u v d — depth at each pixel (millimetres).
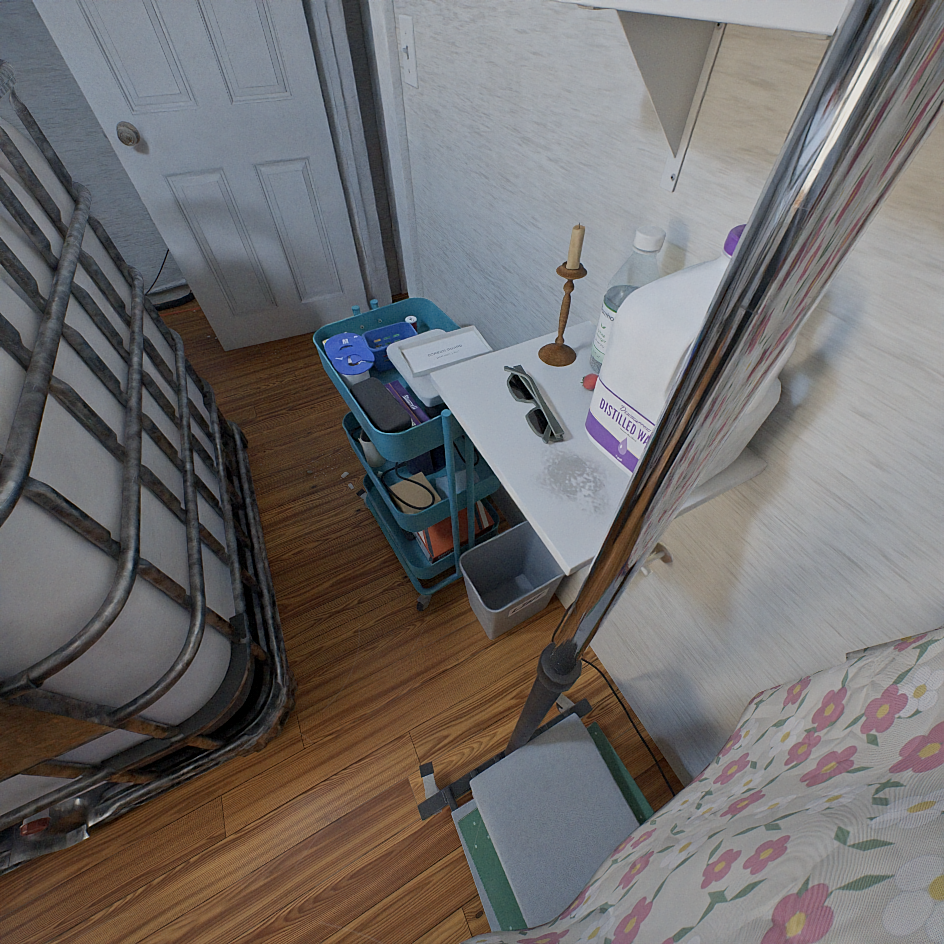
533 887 644
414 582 1299
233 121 1582
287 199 1819
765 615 621
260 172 1725
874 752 201
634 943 190
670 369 393
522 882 648
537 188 728
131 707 700
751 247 100
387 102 1104
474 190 913
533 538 1248
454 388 622
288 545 1492
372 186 1957
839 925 113
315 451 1768
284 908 929
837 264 95
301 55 1526
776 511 542
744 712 370
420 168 1114
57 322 679
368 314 1037
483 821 721
